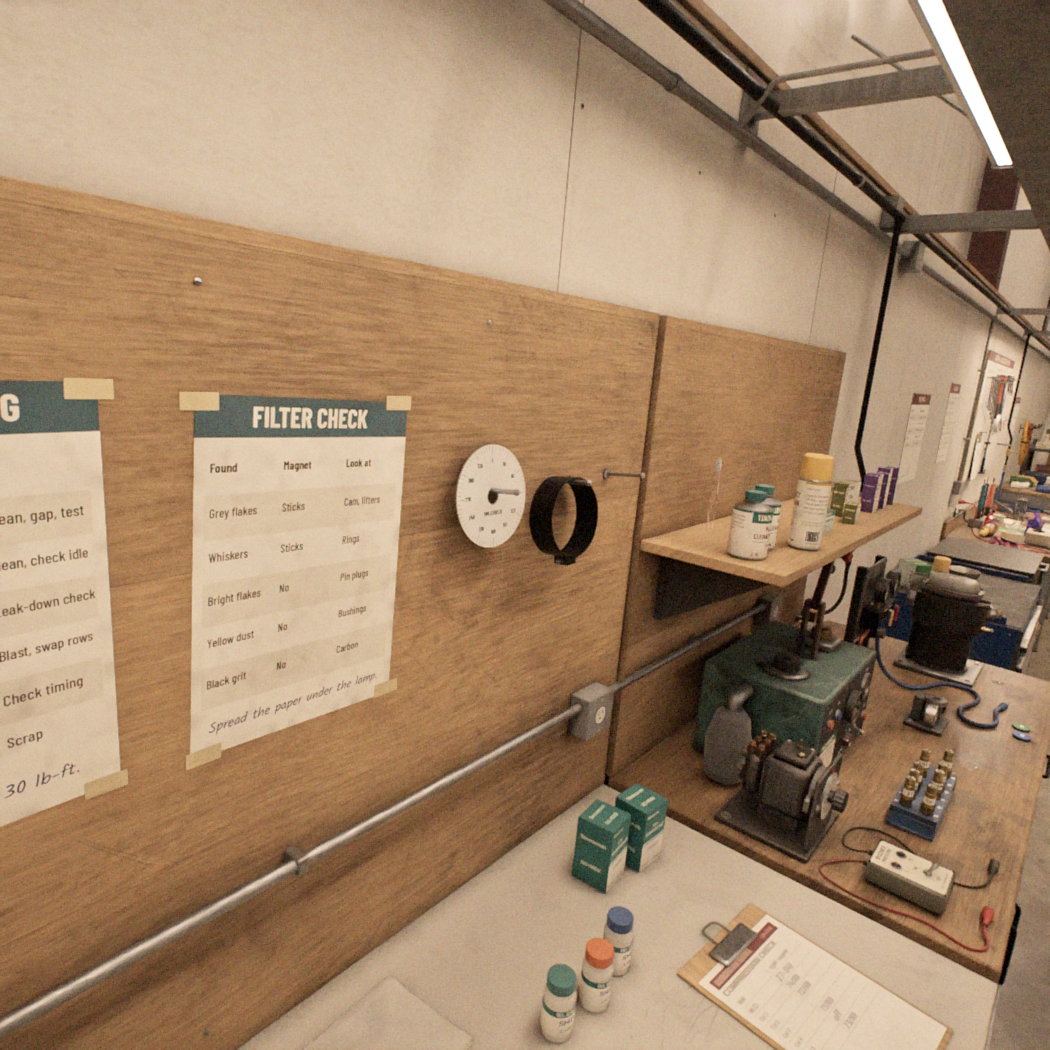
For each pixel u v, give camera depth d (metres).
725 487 1.772
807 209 1.878
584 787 1.514
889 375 2.858
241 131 0.717
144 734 0.743
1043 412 9.155
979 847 1.469
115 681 0.709
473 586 1.103
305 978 0.992
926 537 4.280
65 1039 0.742
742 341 1.680
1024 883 2.783
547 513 1.132
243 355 0.744
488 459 1.033
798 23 2.247
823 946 1.175
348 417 0.860
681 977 1.091
